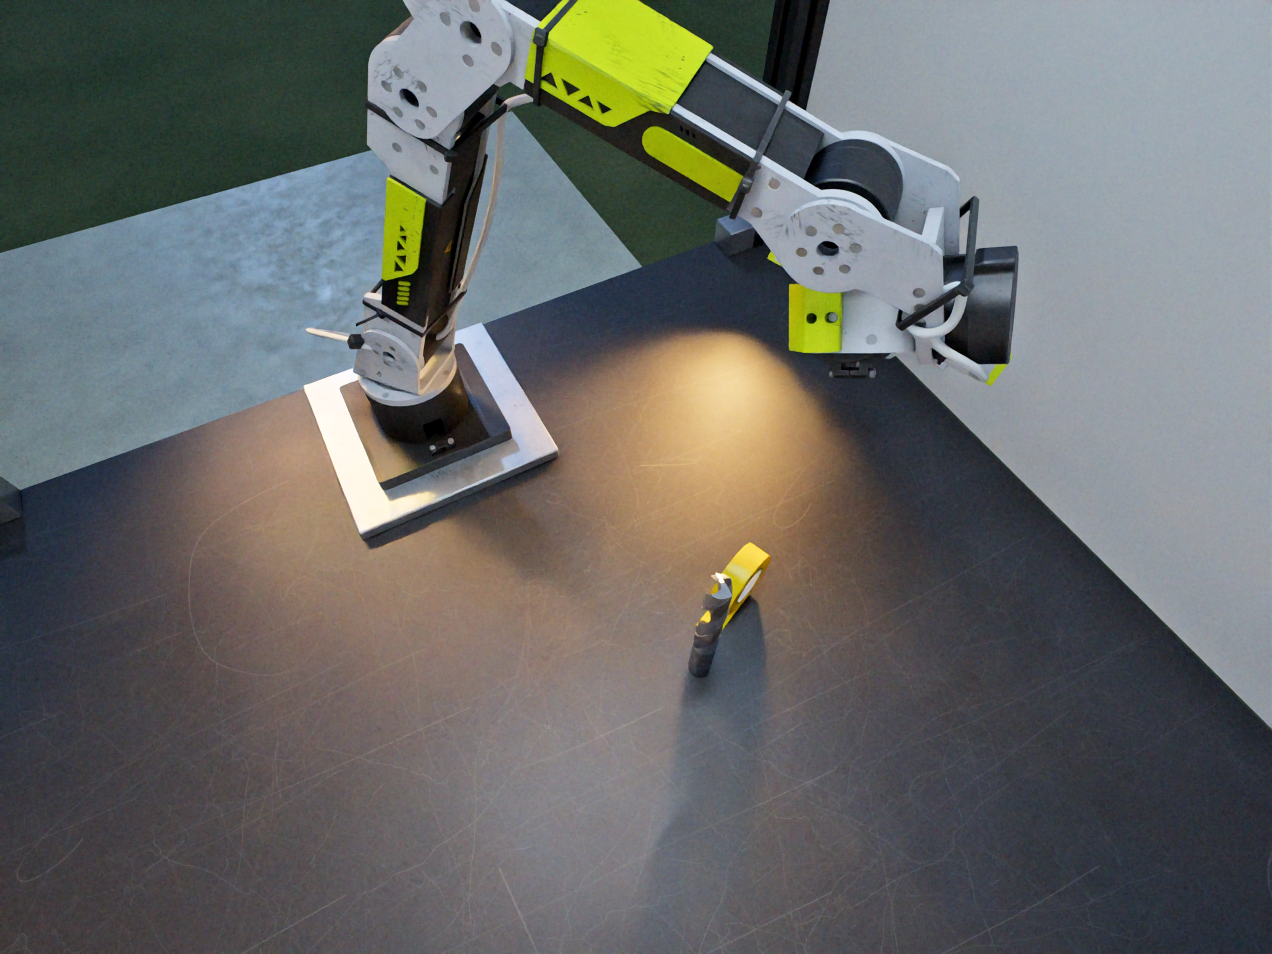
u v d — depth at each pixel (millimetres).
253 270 2004
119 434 1679
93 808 542
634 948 499
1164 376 549
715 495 709
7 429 1682
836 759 571
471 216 515
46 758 561
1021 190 593
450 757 567
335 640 619
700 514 696
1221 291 490
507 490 708
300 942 497
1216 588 583
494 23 331
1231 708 600
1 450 1648
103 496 696
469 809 546
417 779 558
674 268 897
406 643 619
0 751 564
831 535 686
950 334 382
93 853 525
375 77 380
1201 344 515
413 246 479
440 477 698
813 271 374
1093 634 634
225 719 580
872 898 518
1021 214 602
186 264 2013
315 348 1843
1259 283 468
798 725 586
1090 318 584
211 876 518
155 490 701
